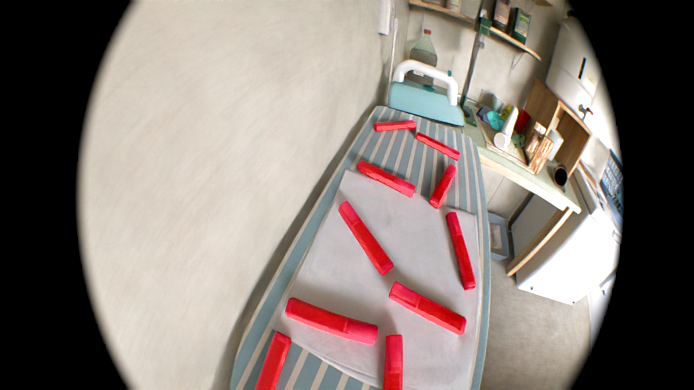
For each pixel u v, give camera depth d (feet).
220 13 0.313
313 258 0.884
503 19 1.746
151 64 0.201
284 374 0.572
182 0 0.196
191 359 0.441
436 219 1.026
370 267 0.865
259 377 0.525
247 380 0.530
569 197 1.725
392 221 1.016
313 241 0.938
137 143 0.228
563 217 1.958
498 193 4.245
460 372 0.552
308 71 0.801
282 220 0.962
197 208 0.454
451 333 0.663
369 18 1.235
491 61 2.610
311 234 0.964
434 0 2.198
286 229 1.024
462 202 1.106
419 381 0.557
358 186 1.162
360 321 0.691
